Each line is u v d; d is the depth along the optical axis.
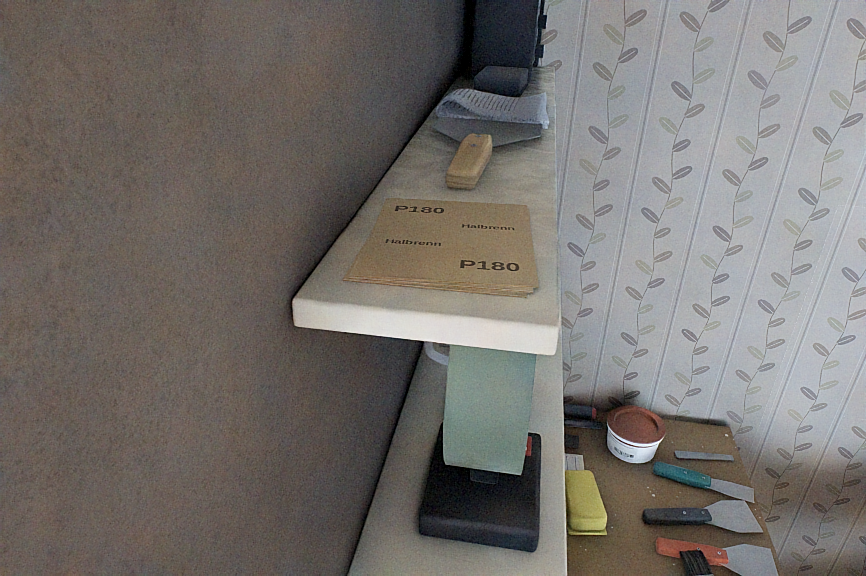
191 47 0.244
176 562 0.274
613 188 1.230
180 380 0.262
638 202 1.235
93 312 0.203
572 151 1.209
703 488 1.256
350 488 0.585
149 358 0.238
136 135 0.216
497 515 0.627
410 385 0.857
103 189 0.202
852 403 1.367
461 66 1.082
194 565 0.291
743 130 1.140
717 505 1.205
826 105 1.098
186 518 0.279
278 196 0.345
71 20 0.181
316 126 0.393
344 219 0.475
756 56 1.080
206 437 0.290
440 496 0.646
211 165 0.269
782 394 1.385
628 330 1.373
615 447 1.320
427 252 0.425
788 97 1.102
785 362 1.347
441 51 0.851
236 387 0.316
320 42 0.385
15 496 0.178
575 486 1.191
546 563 0.614
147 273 0.231
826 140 1.125
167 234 0.241
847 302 1.261
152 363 0.240
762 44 1.070
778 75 1.088
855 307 1.263
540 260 0.427
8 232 0.166
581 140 1.196
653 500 1.225
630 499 1.226
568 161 1.219
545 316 0.362
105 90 0.198
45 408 0.187
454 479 0.667
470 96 0.808
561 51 1.127
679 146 1.172
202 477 0.290
